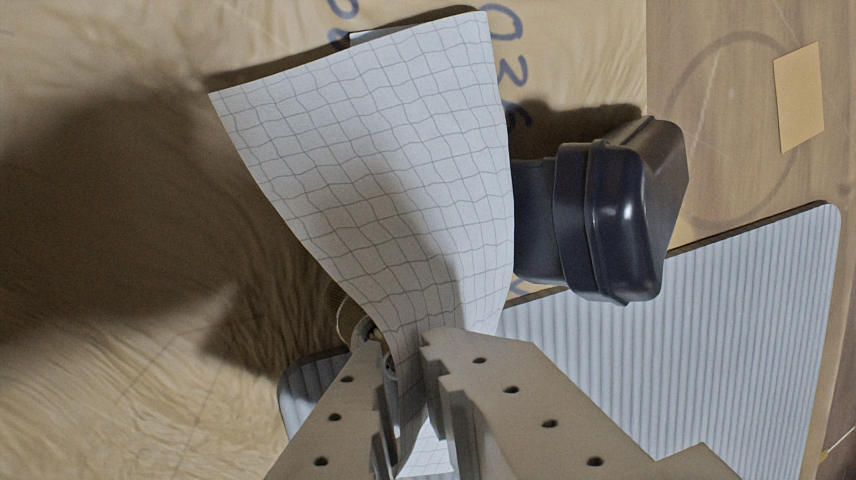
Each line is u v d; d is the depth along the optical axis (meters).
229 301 0.157
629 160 0.159
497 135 0.160
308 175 0.126
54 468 0.136
